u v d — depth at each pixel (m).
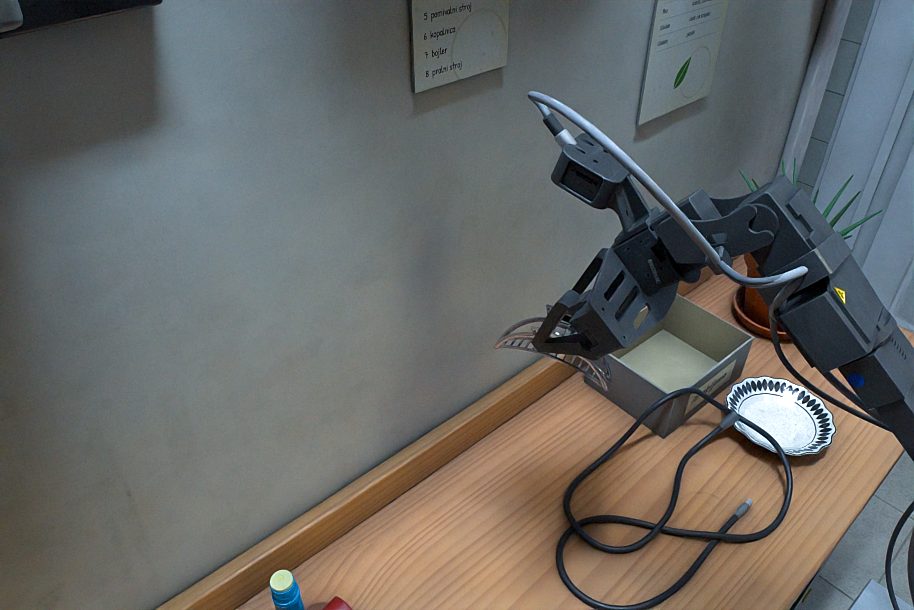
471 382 0.784
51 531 0.489
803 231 0.415
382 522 0.731
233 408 0.556
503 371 0.822
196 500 0.576
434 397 0.748
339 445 0.674
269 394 0.577
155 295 0.460
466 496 0.758
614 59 0.683
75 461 0.476
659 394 0.796
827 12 0.960
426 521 0.732
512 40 0.575
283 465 0.631
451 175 0.602
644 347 0.950
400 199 0.574
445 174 0.597
